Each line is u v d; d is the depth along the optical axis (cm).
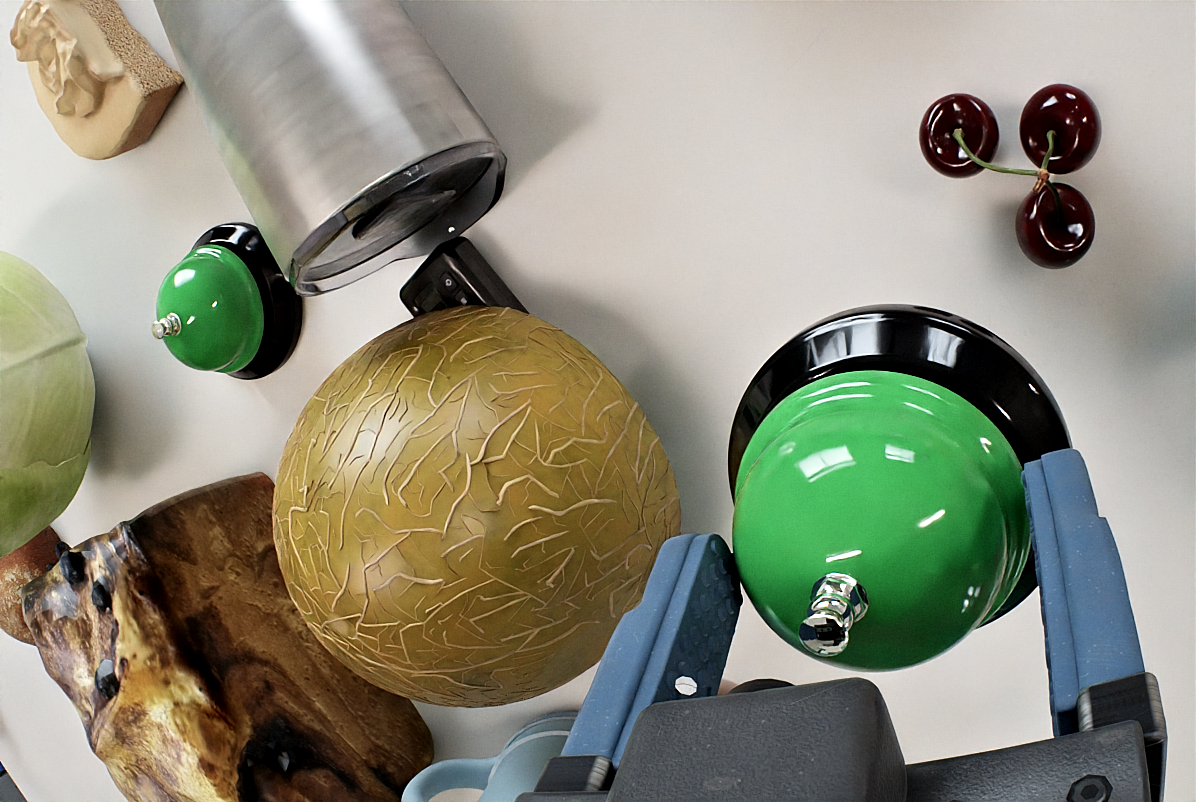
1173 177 24.9
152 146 38.9
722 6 28.6
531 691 29.7
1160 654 29.6
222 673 33.4
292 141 26.0
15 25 33.6
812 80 28.4
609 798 7.7
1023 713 32.3
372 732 39.8
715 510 34.4
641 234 32.1
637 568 29.6
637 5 29.6
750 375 32.3
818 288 30.5
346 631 27.5
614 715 12.5
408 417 27.3
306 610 28.6
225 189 38.0
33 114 41.7
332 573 26.8
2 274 35.9
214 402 42.0
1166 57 23.7
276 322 37.4
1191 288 25.7
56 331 37.4
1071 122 23.5
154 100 35.5
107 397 45.2
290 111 25.9
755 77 29.0
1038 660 31.5
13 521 35.5
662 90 30.3
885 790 7.1
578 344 31.1
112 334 43.6
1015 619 31.4
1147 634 29.6
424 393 27.8
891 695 34.1
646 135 31.0
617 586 29.0
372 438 27.2
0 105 42.7
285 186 26.4
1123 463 28.3
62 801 68.5
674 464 34.4
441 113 27.3
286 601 39.3
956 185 27.8
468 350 29.1
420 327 31.0
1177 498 27.8
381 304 36.7
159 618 31.7
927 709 33.8
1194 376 26.5
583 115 31.5
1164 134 24.6
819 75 28.3
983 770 8.0
